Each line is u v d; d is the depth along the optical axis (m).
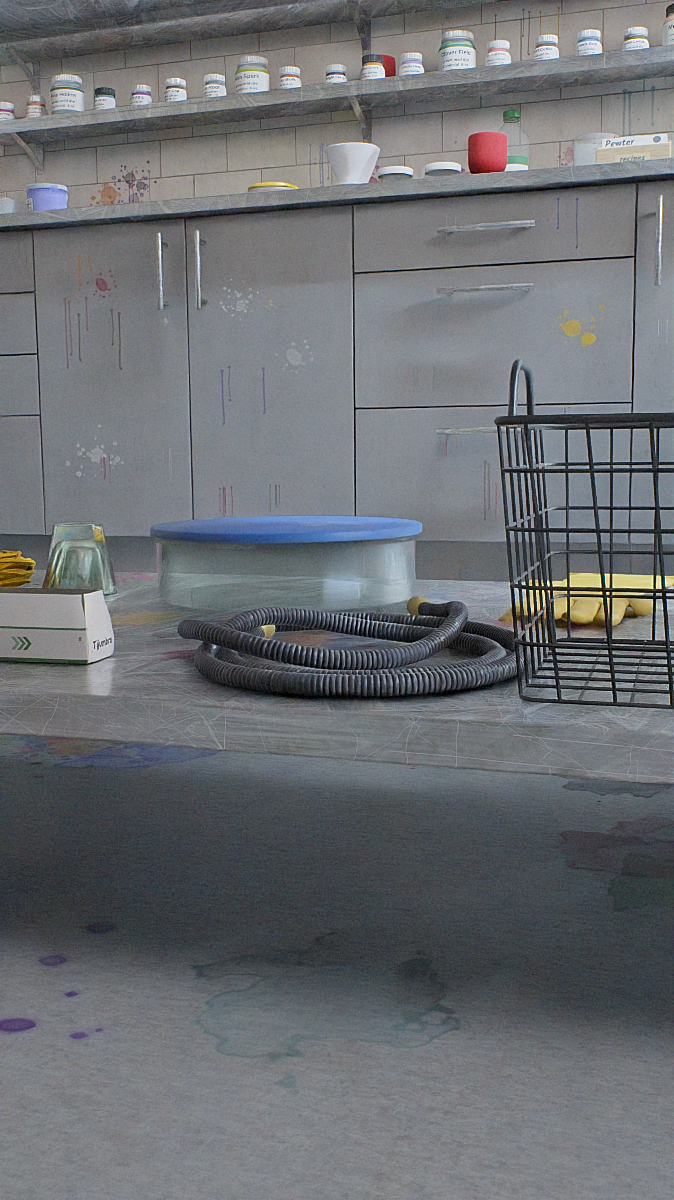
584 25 2.910
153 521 2.787
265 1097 0.653
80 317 2.778
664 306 2.368
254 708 0.714
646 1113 0.633
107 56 3.314
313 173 3.171
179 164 3.288
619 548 2.520
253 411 2.672
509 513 2.519
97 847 1.067
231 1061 0.691
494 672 0.760
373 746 0.692
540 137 2.976
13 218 2.755
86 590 0.889
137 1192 0.570
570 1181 0.575
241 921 0.896
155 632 1.002
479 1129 0.620
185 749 1.412
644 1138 0.610
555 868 1.001
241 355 2.664
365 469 2.607
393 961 0.824
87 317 2.772
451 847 1.057
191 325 2.693
